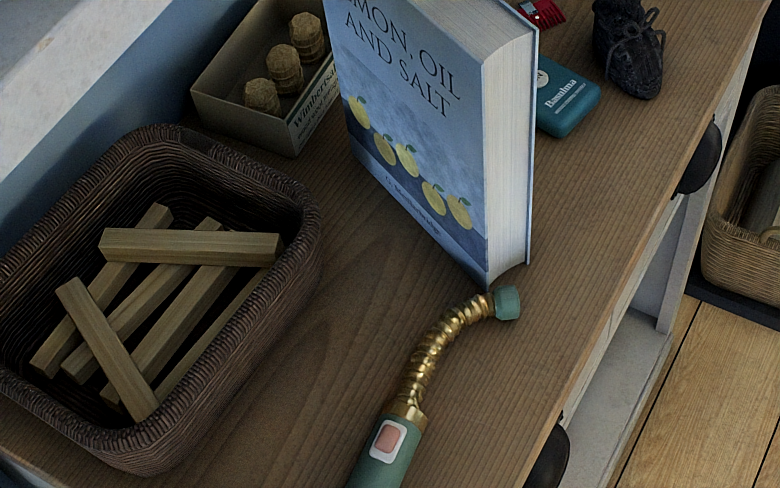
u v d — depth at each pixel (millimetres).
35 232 754
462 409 734
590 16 950
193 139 793
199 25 902
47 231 759
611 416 1545
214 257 774
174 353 769
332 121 905
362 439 728
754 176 1858
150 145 810
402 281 801
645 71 871
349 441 728
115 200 811
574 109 855
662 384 1666
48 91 420
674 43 920
